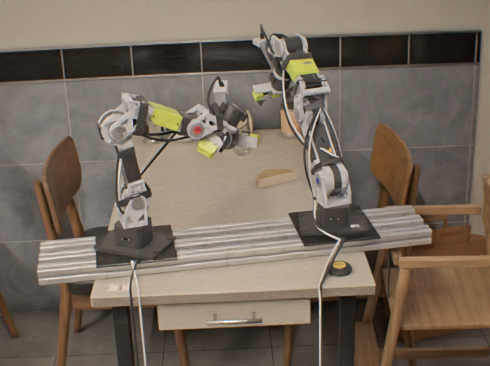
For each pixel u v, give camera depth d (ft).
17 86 10.325
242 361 10.315
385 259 8.716
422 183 10.956
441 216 10.540
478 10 10.128
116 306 7.218
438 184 10.967
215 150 7.227
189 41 10.159
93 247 7.403
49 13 10.019
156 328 11.063
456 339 10.552
